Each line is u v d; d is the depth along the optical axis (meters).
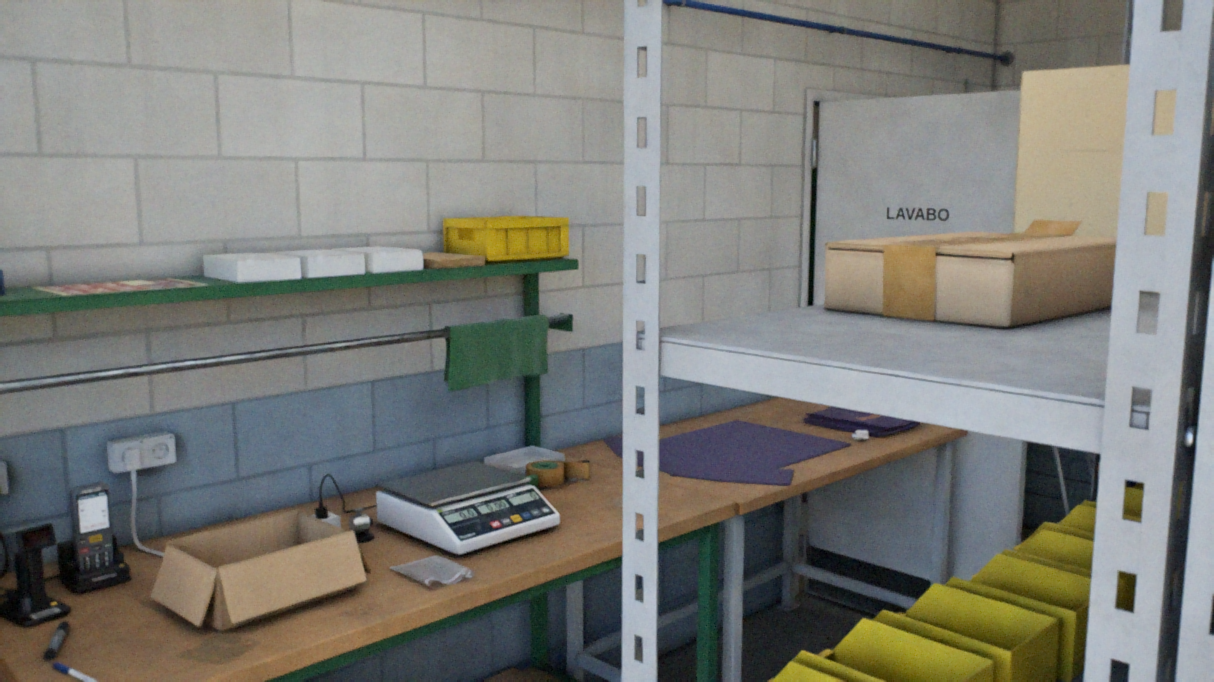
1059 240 0.959
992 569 1.218
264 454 2.741
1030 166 1.164
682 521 2.702
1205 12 0.513
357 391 2.915
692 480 3.122
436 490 2.564
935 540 3.877
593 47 3.387
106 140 2.385
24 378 2.320
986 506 3.923
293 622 2.076
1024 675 0.988
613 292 3.573
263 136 2.644
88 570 2.245
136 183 2.441
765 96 4.032
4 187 2.251
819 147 4.263
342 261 2.576
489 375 2.979
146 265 2.477
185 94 2.497
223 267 2.456
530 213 3.280
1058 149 1.142
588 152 3.422
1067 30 5.022
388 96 2.881
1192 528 0.542
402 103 2.915
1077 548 1.270
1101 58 4.928
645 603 0.832
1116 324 0.558
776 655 3.970
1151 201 1.085
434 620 2.175
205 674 1.859
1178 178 0.529
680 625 4.025
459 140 3.062
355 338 2.893
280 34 2.645
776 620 4.283
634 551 0.834
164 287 2.284
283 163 2.689
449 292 3.097
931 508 4.084
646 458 0.814
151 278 2.489
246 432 2.699
